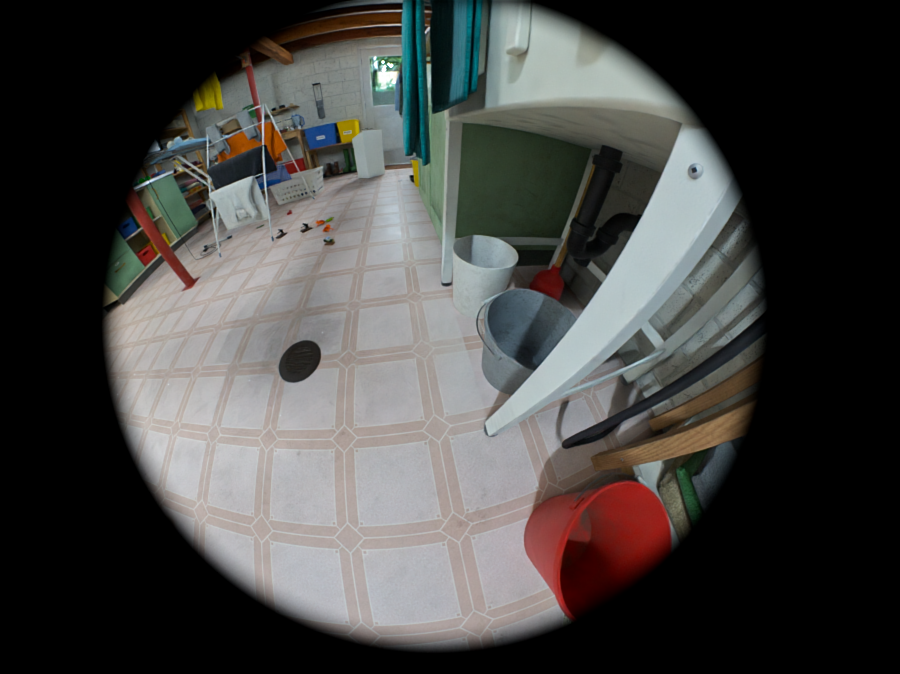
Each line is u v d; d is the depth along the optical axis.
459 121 0.349
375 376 0.516
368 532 0.278
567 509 0.206
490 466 0.373
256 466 0.330
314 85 1.712
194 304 0.707
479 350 0.573
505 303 0.482
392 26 1.217
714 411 0.221
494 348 0.368
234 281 0.818
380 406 0.464
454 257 0.538
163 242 0.585
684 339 0.289
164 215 1.086
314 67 1.499
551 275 0.671
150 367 0.441
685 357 0.317
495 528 0.286
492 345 0.371
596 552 0.199
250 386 0.466
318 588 0.181
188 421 0.356
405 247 0.948
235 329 0.606
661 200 0.061
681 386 0.127
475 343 0.589
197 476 0.268
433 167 0.735
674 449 0.170
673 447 0.173
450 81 0.173
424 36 0.102
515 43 0.077
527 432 0.419
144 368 0.430
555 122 0.164
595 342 0.127
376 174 2.261
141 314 0.659
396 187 1.784
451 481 0.355
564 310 0.430
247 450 0.350
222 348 0.545
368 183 1.991
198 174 1.739
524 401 0.243
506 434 0.419
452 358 0.556
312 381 0.496
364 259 0.883
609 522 0.221
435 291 0.736
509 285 0.767
